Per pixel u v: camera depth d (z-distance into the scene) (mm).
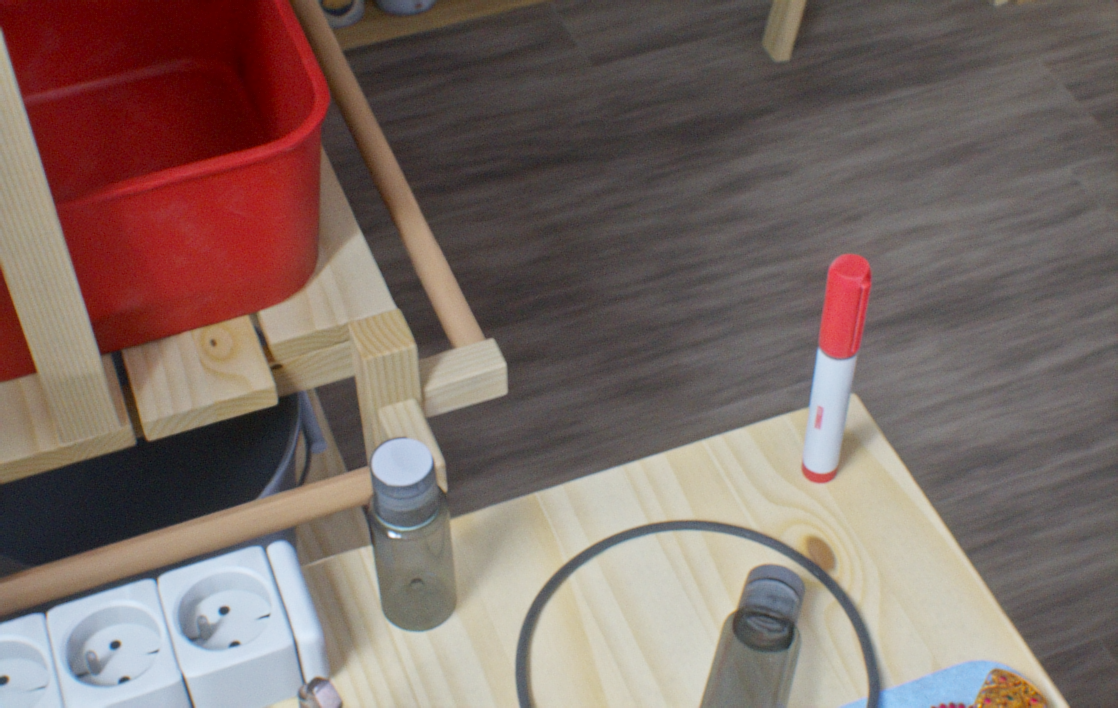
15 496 1404
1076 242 1990
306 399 1360
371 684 745
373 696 741
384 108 2172
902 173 2075
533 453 1787
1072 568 1680
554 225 2021
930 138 2118
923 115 2148
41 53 1185
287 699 740
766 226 2015
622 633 761
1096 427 1801
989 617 764
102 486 1488
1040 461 1771
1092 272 1956
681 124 2143
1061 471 1762
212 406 1018
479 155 2108
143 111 1193
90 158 1160
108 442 1006
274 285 1049
